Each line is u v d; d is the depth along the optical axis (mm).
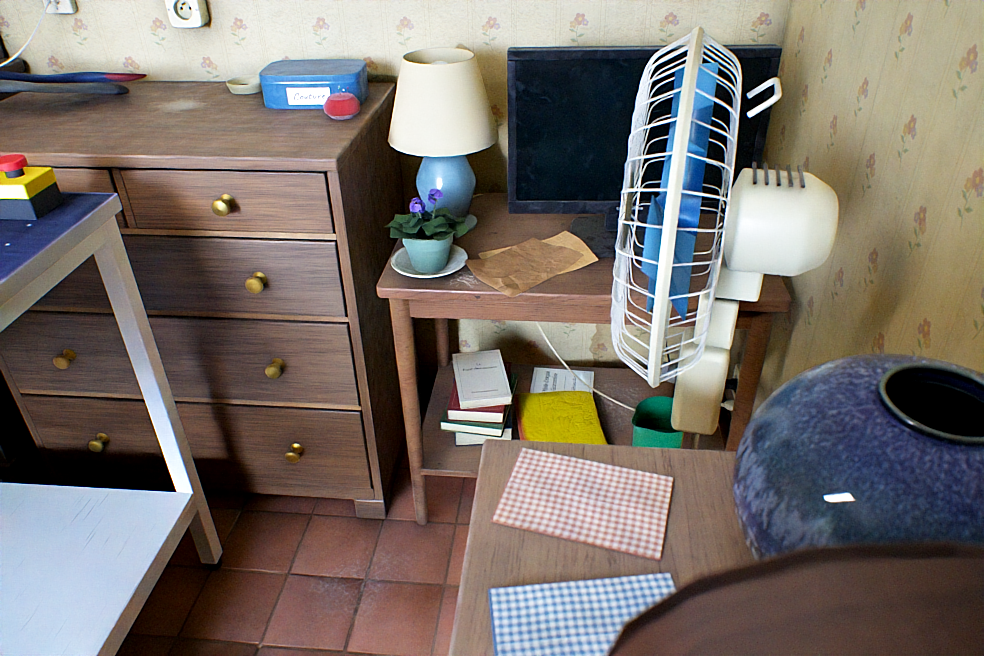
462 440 1608
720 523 651
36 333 1465
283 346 1420
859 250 1035
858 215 1044
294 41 1552
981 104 741
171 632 1435
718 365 916
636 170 916
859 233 1038
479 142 1346
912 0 902
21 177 1055
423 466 1562
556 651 547
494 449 737
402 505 1701
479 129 1342
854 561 229
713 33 1460
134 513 1389
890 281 933
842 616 215
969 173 759
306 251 1300
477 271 1325
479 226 1499
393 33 1523
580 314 1315
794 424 528
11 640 1168
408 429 1495
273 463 1595
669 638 244
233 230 1293
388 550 1592
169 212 1286
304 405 1503
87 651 1149
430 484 1755
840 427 506
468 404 1564
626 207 894
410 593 1499
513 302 1285
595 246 1379
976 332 735
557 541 638
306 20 1526
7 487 1453
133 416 1562
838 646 208
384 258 1550
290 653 1392
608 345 1884
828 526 480
